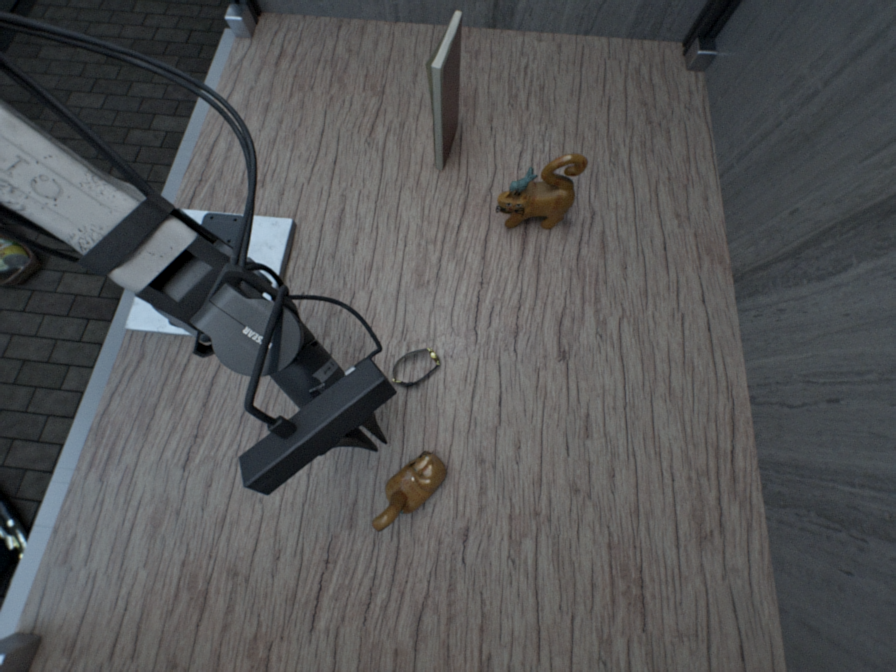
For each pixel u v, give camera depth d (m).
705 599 0.420
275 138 0.612
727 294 0.530
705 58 0.629
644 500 0.451
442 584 0.425
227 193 0.580
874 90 0.369
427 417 0.480
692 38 0.639
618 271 0.540
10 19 0.221
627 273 0.539
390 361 0.501
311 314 0.521
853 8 0.398
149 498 0.452
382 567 0.430
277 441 0.243
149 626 0.413
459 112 0.628
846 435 0.364
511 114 0.626
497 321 0.518
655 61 0.661
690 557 0.433
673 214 0.569
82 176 0.212
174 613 0.417
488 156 0.601
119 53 0.252
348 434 0.341
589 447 0.469
